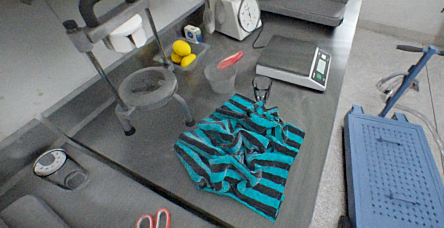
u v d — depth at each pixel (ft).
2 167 1.757
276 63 2.680
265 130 2.052
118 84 2.526
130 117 1.827
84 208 1.728
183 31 3.298
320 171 1.979
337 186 4.793
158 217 1.665
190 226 1.659
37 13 1.771
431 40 8.610
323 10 3.630
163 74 2.085
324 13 3.557
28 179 1.874
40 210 1.597
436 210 3.967
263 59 2.729
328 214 4.404
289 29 3.671
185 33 3.285
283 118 2.383
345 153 5.065
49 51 1.929
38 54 1.863
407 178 4.364
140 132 2.221
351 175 4.435
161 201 1.776
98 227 1.641
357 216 3.855
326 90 2.694
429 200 4.394
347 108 6.342
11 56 1.708
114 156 2.036
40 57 1.883
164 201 1.776
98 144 2.117
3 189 1.795
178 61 2.896
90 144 2.116
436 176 4.388
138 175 1.944
